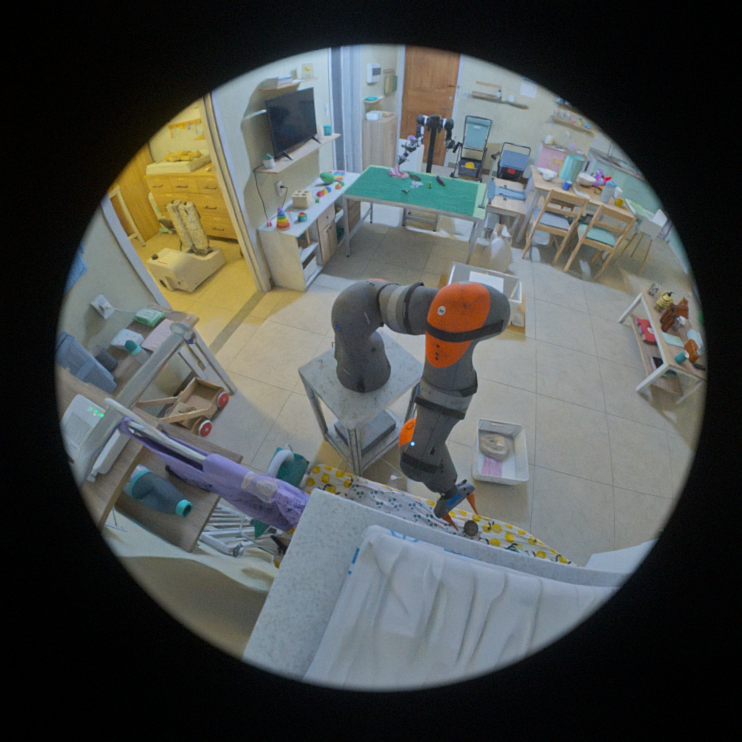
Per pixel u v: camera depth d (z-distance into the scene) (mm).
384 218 3672
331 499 173
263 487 303
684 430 1983
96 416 473
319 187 2815
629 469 1811
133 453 468
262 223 2362
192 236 2596
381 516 168
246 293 2732
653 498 1677
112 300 1333
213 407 1898
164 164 2536
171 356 282
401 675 87
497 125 4181
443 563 113
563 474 1799
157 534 679
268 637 128
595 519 1623
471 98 3970
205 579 521
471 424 2001
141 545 504
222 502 1636
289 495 434
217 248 2874
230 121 1643
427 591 106
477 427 1817
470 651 92
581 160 2620
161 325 1449
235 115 1657
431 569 111
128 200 2859
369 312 866
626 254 3547
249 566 865
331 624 119
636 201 3814
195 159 2665
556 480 1776
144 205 3111
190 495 755
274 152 2027
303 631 131
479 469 1813
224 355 2283
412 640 95
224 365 2226
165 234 3421
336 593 143
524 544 793
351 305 855
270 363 2252
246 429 1921
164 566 463
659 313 2150
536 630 95
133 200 2928
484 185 2822
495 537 806
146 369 260
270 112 1796
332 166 3181
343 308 862
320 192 2628
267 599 139
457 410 662
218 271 2935
